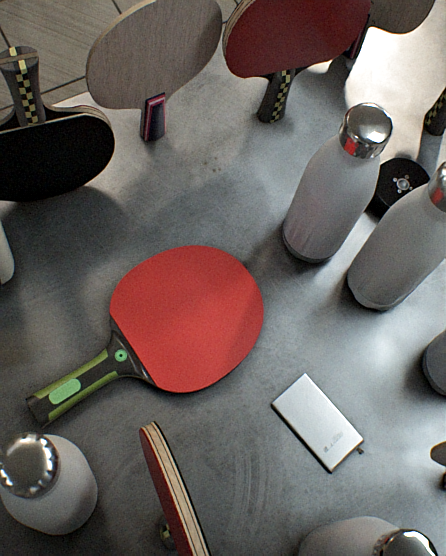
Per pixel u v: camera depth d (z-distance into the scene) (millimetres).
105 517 767
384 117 676
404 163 923
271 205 918
